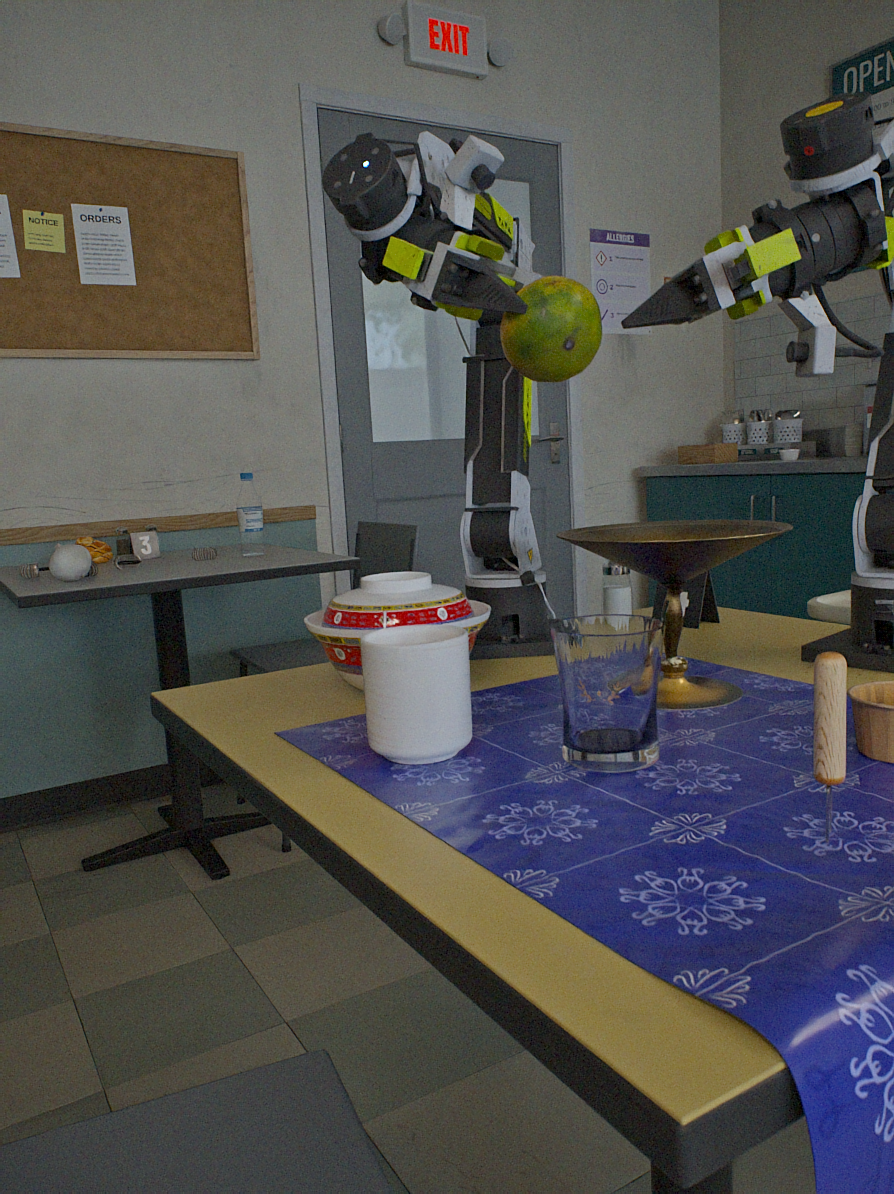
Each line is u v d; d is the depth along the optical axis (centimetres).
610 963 39.5
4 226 241.5
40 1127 138.4
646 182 353.1
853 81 317.8
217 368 275.5
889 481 87.5
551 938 41.8
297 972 177.1
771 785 58.5
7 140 240.1
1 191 240.5
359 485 303.3
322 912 200.4
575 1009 36.3
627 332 354.9
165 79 260.2
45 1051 156.8
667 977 37.8
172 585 196.0
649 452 367.0
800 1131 129.2
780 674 86.9
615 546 73.4
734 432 360.6
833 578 289.1
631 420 360.6
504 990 38.7
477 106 312.3
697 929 41.6
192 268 267.3
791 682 83.3
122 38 253.5
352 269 294.8
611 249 347.1
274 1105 73.4
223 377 276.7
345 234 292.5
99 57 250.9
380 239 77.8
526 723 75.2
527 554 103.0
